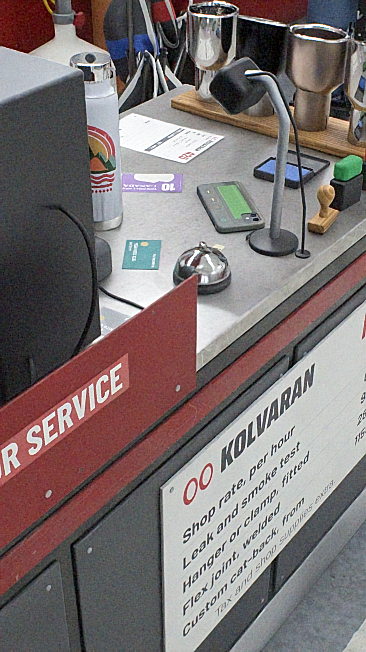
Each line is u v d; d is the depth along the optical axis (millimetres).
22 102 871
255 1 4880
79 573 1071
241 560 1483
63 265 1013
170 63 3427
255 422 1319
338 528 1912
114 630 1205
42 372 1055
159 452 1124
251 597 1611
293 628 1831
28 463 903
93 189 1329
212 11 1735
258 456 1377
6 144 874
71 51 3120
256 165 1569
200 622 1436
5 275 942
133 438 1057
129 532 1136
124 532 1125
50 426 910
